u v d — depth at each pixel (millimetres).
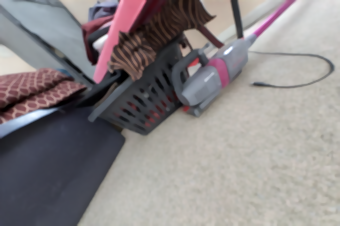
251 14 643
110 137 506
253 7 622
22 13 560
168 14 210
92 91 309
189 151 240
